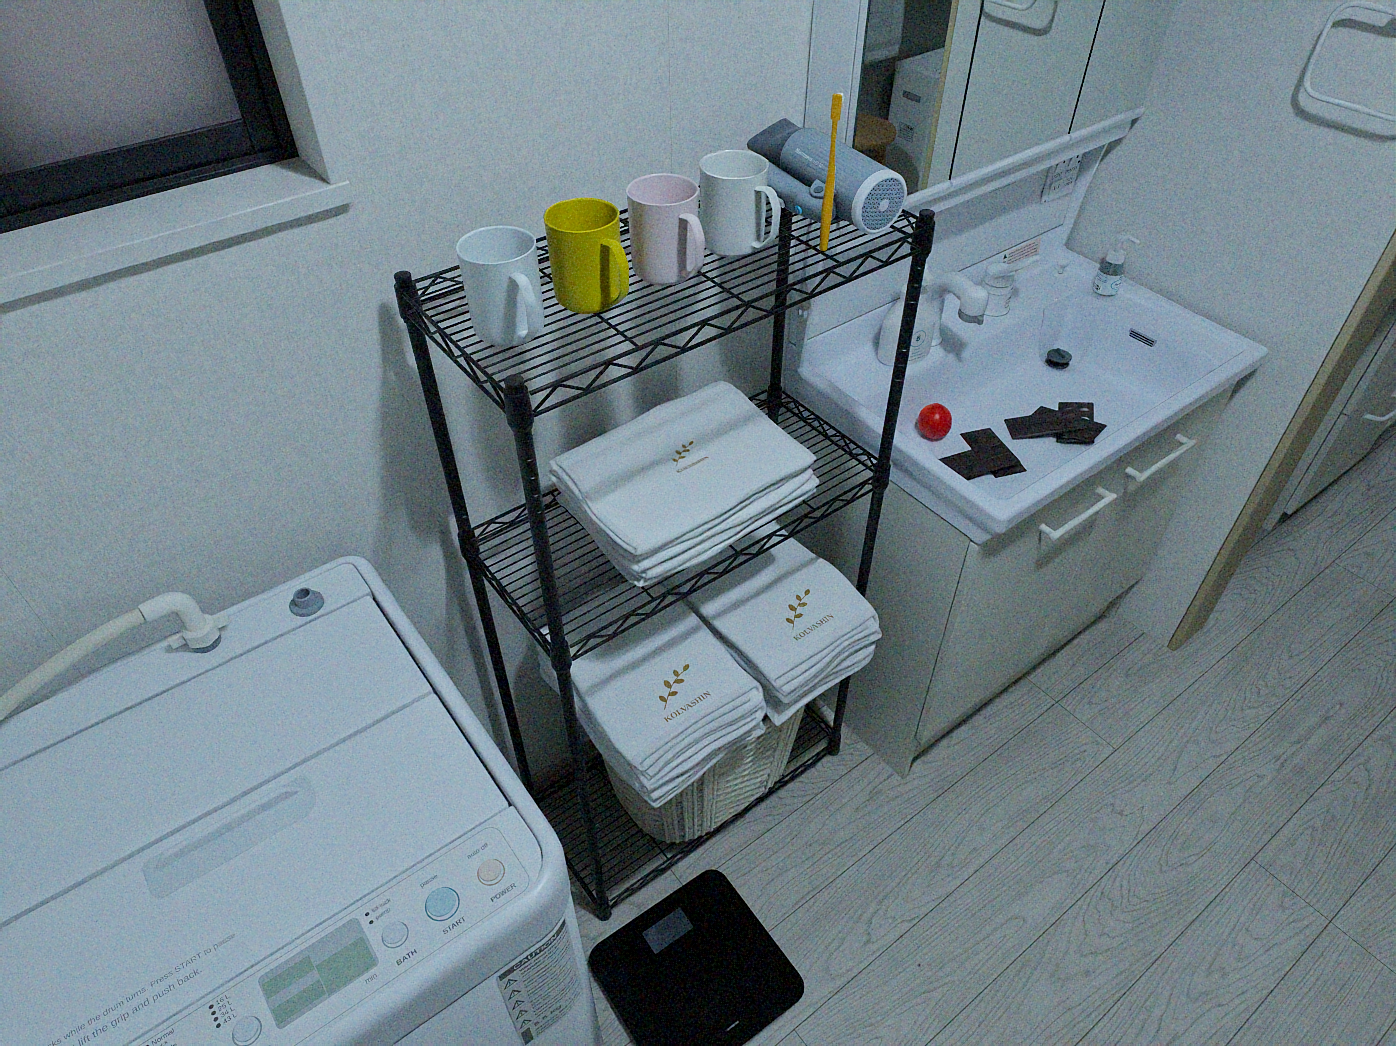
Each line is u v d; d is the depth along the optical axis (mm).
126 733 1030
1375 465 2716
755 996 1660
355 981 862
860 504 1689
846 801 1958
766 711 1570
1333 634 2270
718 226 1107
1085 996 1680
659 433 1408
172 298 988
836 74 1296
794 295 1580
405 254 1121
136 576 1142
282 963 871
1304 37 1490
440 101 1044
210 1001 847
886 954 1734
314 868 933
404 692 1076
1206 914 1785
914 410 1744
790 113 1363
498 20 1033
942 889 1822
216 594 1226
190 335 1021
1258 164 1624
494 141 1109
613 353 1415
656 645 1532
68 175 952
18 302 905
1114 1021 1650
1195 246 1774
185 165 1011
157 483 1092
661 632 1552
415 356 1150
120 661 1094
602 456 1371
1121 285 1888
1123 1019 1653
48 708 1047
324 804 980
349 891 919
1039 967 1717
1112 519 1813
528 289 928
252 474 1160
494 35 1039
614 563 1318
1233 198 1682
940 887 1825
